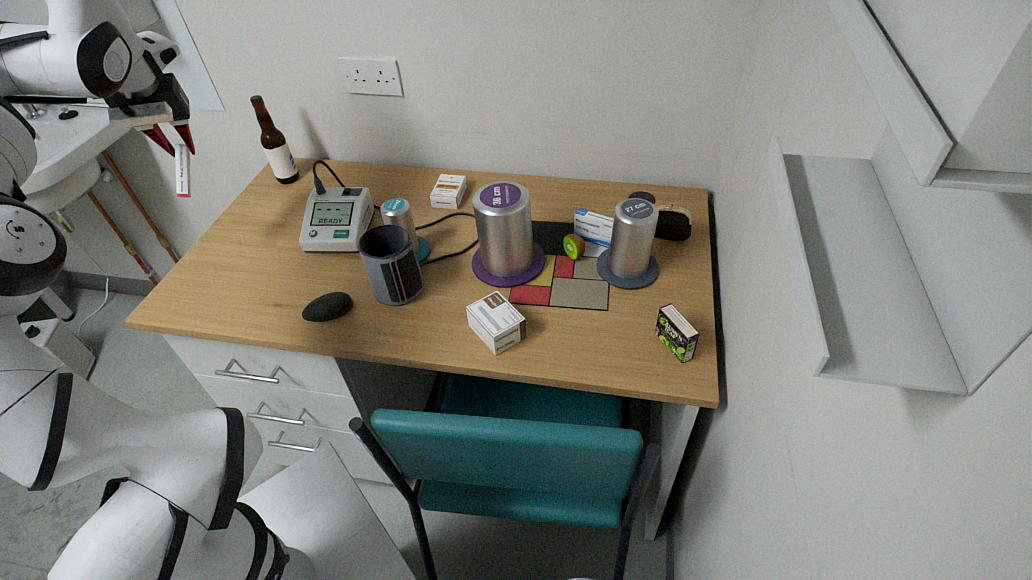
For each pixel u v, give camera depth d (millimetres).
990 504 313
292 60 1384
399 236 1143
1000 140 238
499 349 1051
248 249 1302
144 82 925
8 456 548
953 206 374
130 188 1797
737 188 1121
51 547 1575
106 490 649
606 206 1364
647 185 1418
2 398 539
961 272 357
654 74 1240
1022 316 300
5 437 542
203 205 1822
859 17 341
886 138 484
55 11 774
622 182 1432
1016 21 212
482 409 1280
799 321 664
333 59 1361
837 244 433
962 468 340
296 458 1587
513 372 1028
